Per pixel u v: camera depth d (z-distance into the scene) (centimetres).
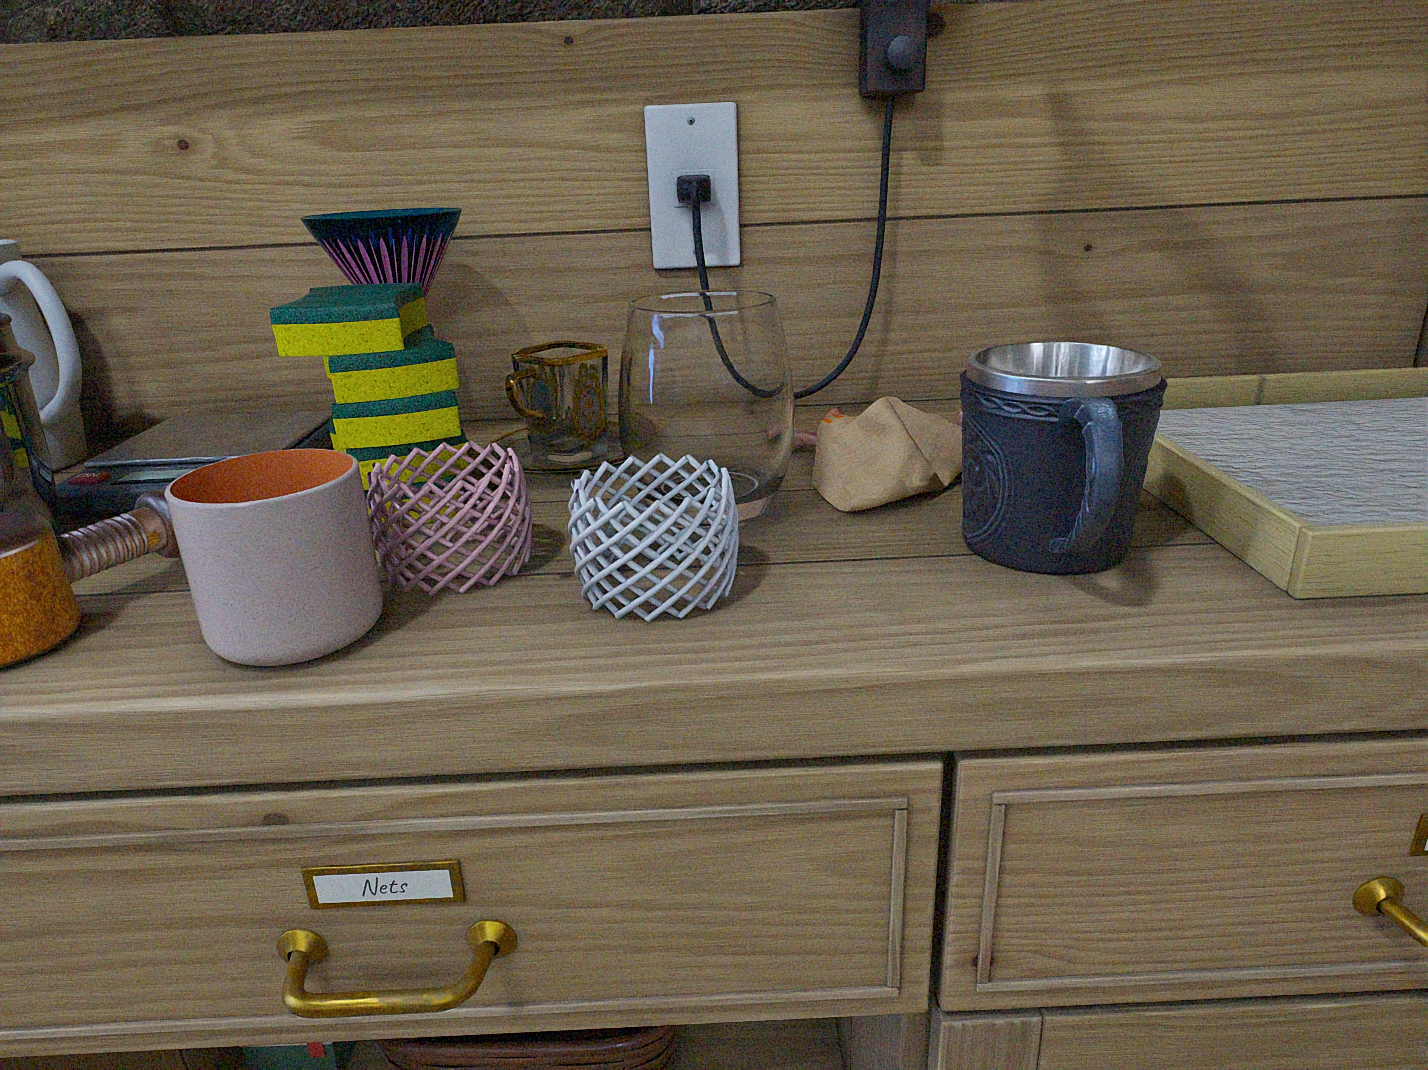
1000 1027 47.6
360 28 71.4
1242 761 42.0
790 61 70.8
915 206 74.9
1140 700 40.7
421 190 73.6
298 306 52.7
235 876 43.1
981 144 73.3
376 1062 77.8
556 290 76.7
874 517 56.2
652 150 72.1
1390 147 74.0
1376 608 43.1
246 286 76.0
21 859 42.5
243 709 39.9
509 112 71.7
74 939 44.3
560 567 51.2
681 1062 76.7
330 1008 41.2
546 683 40.0
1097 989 47.0
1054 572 47.5
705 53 70.4
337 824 42.0
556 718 40.4
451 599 48.0
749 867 43.6
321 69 70.3
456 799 41.8
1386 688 40.7
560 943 45.1
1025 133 73.0
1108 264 76.9
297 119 71.5
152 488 60.3
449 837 42.6
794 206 74.7
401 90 70.9
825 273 76.7
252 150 72.2
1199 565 48.2
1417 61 71.7
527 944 45.1
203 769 40.9
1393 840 43.9
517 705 40.1
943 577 48.1
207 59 69.9
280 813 41.9
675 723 40.6
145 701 40.0
